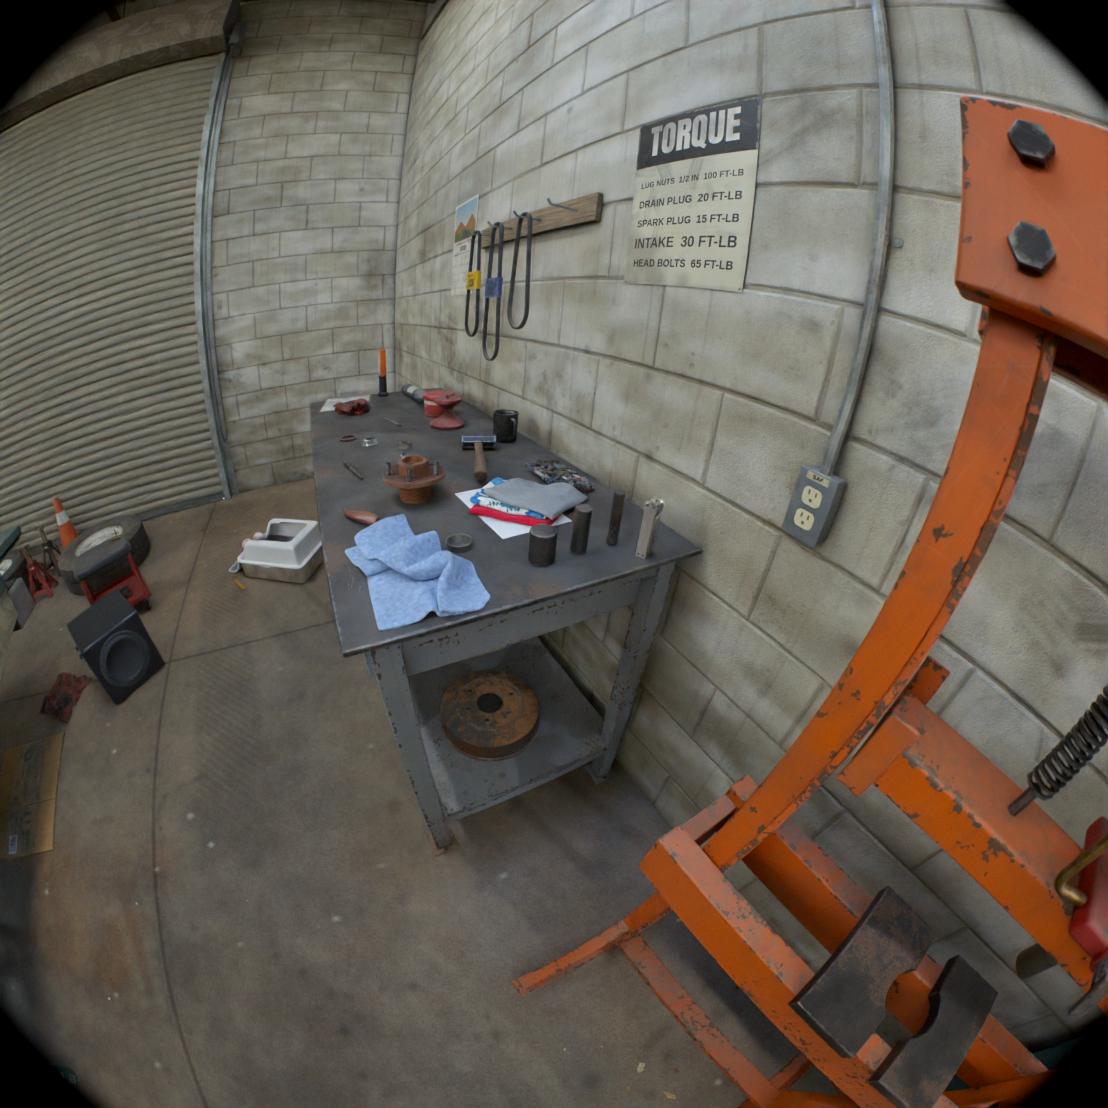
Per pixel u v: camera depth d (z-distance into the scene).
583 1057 0.564
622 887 0.998
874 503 0.531
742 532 0.776
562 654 1.567
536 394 1.325
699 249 0.664
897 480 0.490
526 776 1.094
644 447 0.960
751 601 0.788
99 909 0.494
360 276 2.600
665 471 0.922
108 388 1.841
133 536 1.878
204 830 0.897
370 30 1.314
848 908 0.327
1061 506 0.277
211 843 0.871
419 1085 0.450
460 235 1.569
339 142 1.885
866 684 0.237
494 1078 0.499
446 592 0.635
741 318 0.647
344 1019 0.564
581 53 0.651
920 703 0.256
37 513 1.748
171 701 1.266
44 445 1.617
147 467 2.302
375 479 1.029
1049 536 0.299
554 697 1.348
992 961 0.263
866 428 0.515
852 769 0.244
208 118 1.182
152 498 2.423
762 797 0.335
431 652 0.714
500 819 1.168
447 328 1.928
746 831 0.357
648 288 0.810
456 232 1.600
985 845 0.151
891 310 0.420
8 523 1.560
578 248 0.962
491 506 0.896
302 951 0.695
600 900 0.963
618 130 0.694
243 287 2.163
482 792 1.037
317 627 1.789
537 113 0.898
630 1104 0.438
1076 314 0.067
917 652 0.202
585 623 1.371
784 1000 0.261
